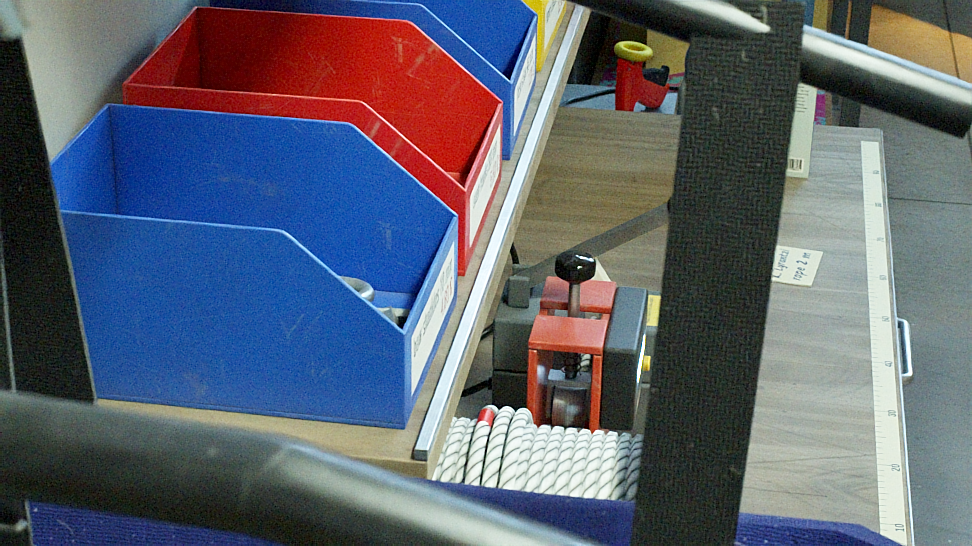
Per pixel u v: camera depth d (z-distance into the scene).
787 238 2.211
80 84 1.243
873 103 0.586
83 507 0.319
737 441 0.616
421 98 1.403
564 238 2.201
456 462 1.265
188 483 0.313
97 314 1.101
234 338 1.092
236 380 1.104
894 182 4.623
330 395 1.098
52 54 1.189
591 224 2.237
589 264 1.549
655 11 0.582
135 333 1.102
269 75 1.414
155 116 1.221
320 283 1.067
